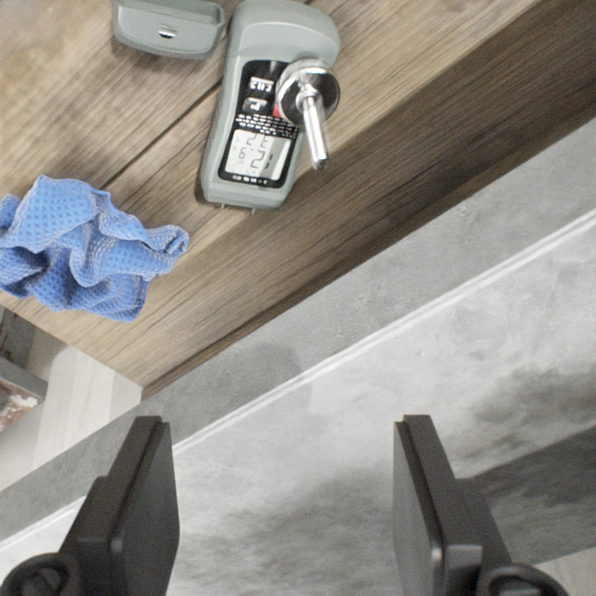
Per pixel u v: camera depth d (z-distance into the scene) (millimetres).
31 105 410
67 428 821
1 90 401
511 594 82
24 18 369
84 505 115
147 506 111
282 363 205
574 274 167
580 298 174
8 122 418
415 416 121
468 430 221
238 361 222
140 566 105
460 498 97
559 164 168
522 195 172
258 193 430
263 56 361
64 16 370
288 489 247
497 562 94
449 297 173
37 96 405
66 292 490
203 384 229
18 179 450
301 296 534
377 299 190
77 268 459
